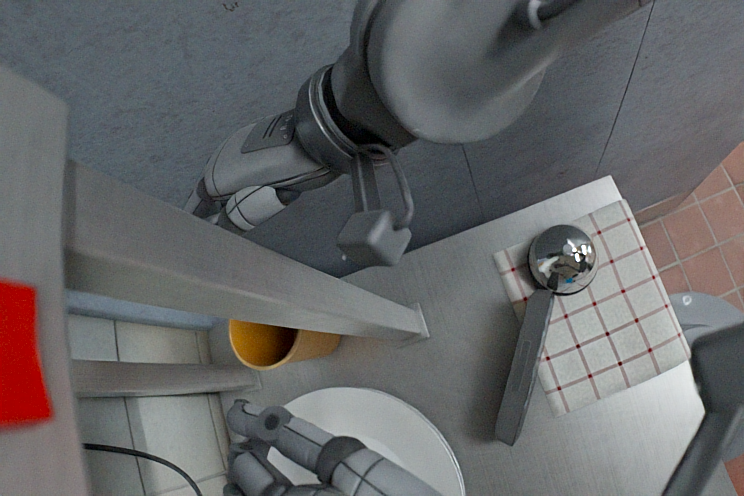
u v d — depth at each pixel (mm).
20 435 58
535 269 461
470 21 146
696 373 86
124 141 319
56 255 80
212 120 335
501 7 138
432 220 703
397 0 153
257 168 248
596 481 411
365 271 556
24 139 79
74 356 383
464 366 490
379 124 212
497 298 497
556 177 677
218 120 338
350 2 265
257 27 263
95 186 116
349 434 486
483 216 756
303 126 218
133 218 129
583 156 624
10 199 72
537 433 446
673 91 492
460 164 541
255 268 197
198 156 373
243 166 253
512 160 571
